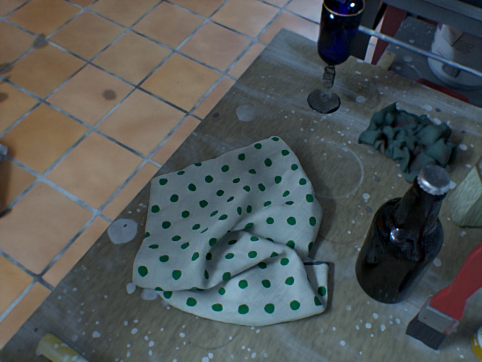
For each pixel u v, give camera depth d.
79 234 1.500
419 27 1.341
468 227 0.595
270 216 0.561
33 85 1.885
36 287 1.392
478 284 0.397
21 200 1.567
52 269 1.426
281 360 0.493
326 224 0.591
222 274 0.515
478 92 1.190
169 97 1.871
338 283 0.545
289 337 0.507
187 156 0.648
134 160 1.679
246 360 0.492
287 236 0.564
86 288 0.532
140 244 0.567
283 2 2.271
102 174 1.639
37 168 1.646
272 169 0.625
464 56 1.123
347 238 0.580
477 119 0.706
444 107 0.719
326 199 0.613
